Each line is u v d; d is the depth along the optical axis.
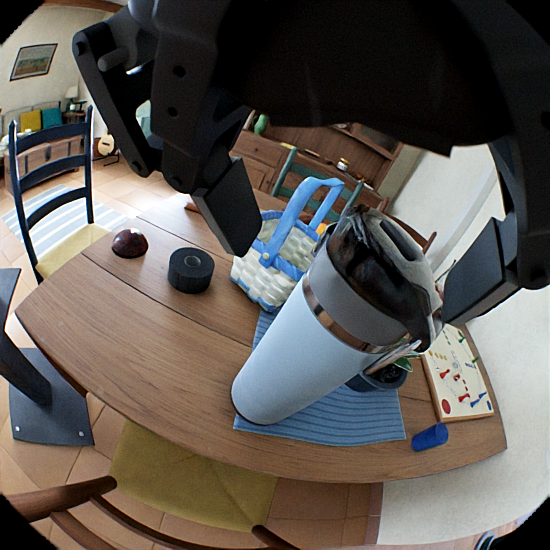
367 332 0.104
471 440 0.273
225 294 0.380
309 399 0.157
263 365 0.166
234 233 0.083
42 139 0.340
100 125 2.146
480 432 0.296
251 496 0.323
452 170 1.226
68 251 0.600
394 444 0.252
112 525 0.206
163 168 0.056
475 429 0.303
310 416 0.261
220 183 0.067
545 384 0.239
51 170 0.443
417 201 1.648
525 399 0.299
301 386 0.144
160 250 0.392
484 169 0.872
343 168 1.932
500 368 0.487
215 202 0.068
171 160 0.051
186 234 0.463
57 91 1.372
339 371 0.126
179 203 0.553
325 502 0.600
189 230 0.478
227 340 0.312
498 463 0.236
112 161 2.259
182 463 0.341
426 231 1.396
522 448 0.182
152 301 0.304
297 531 0.453
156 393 0.209
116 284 0.292
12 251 0.744
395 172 2.007
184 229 0.474
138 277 0.323
